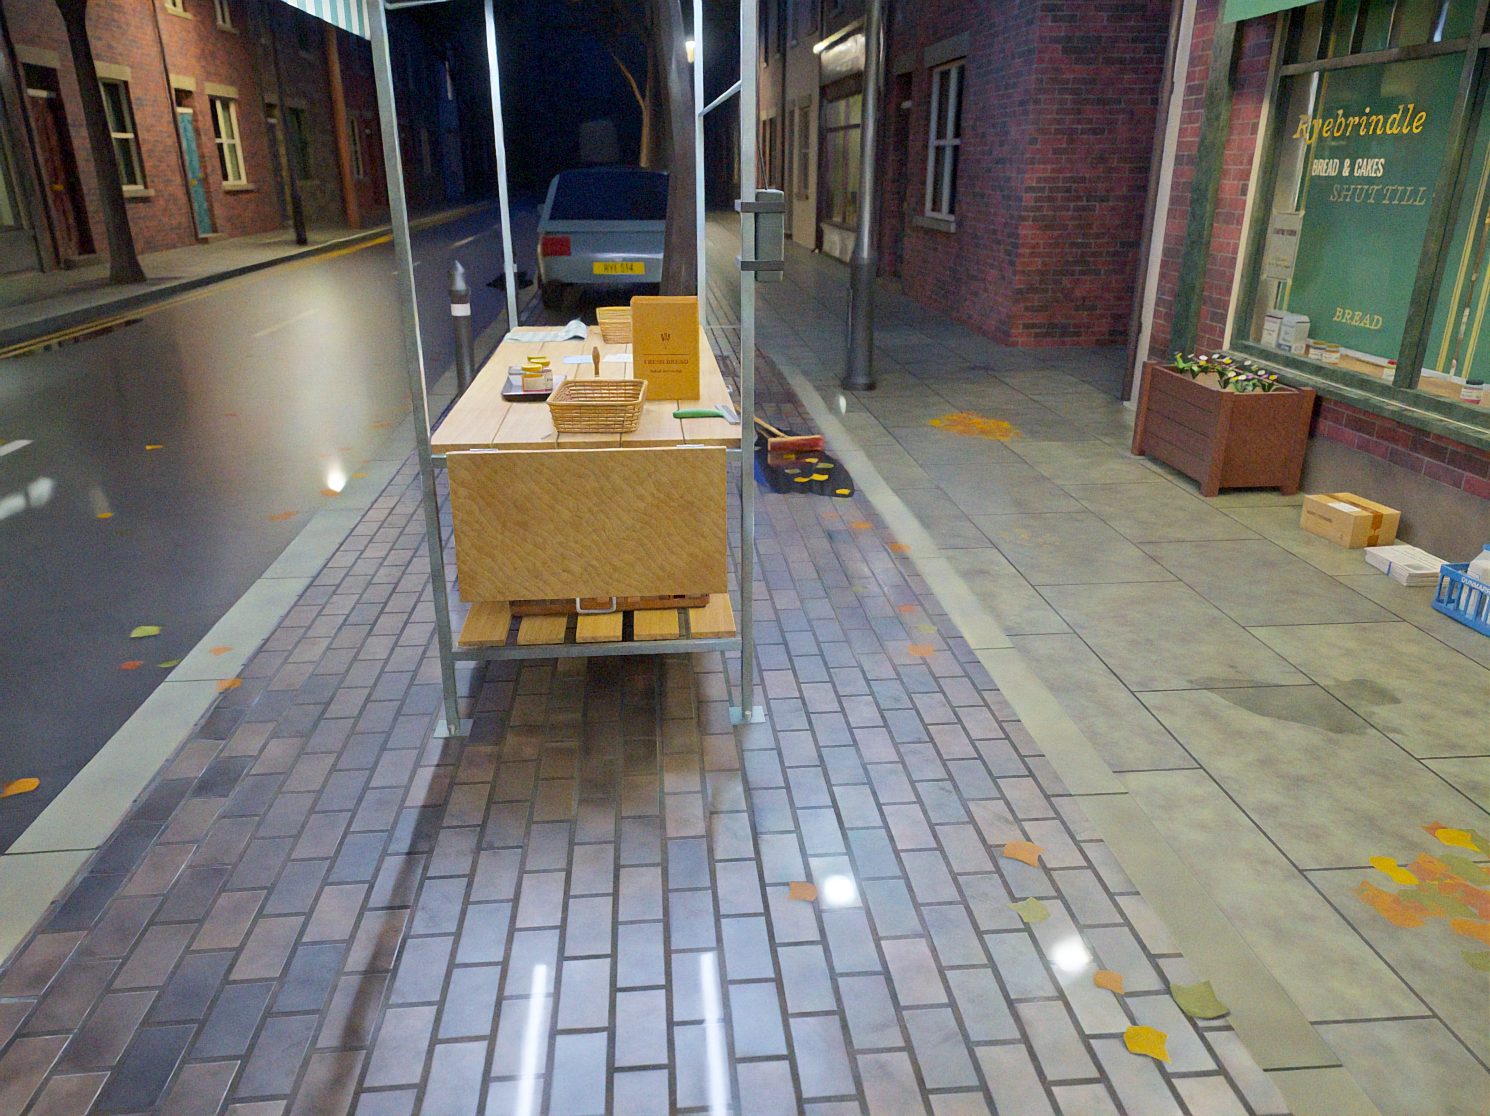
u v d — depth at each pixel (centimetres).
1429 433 452.1
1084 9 869.3
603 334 441.8
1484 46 423.8
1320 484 524.4
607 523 292.0
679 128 797.7
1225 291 603.8
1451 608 396.2
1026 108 901.8
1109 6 870.3
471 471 283.5
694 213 820.6
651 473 288.3
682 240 823.8
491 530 289.6
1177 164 653.6
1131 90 893.8
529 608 320.9
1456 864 254.3
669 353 334.5
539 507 288.6
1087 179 914.8
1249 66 576.0
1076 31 874.3
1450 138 441.4
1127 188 920.5
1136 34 879.4
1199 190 619.1
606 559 295.5
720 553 298.0
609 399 324.6
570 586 297.2
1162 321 676.8
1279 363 560.1
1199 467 541.9
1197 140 630.0
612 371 385.5
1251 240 582.7
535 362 343.4
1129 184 919.6
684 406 330.6
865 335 767.8
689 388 338.6
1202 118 614.3
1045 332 956.7
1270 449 528.9
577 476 286.7
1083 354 925.8
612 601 300.1
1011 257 947.1
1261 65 565.1
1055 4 865.9
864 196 738.5
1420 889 245.9
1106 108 896.7
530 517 289.4
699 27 453.2
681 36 781.8
